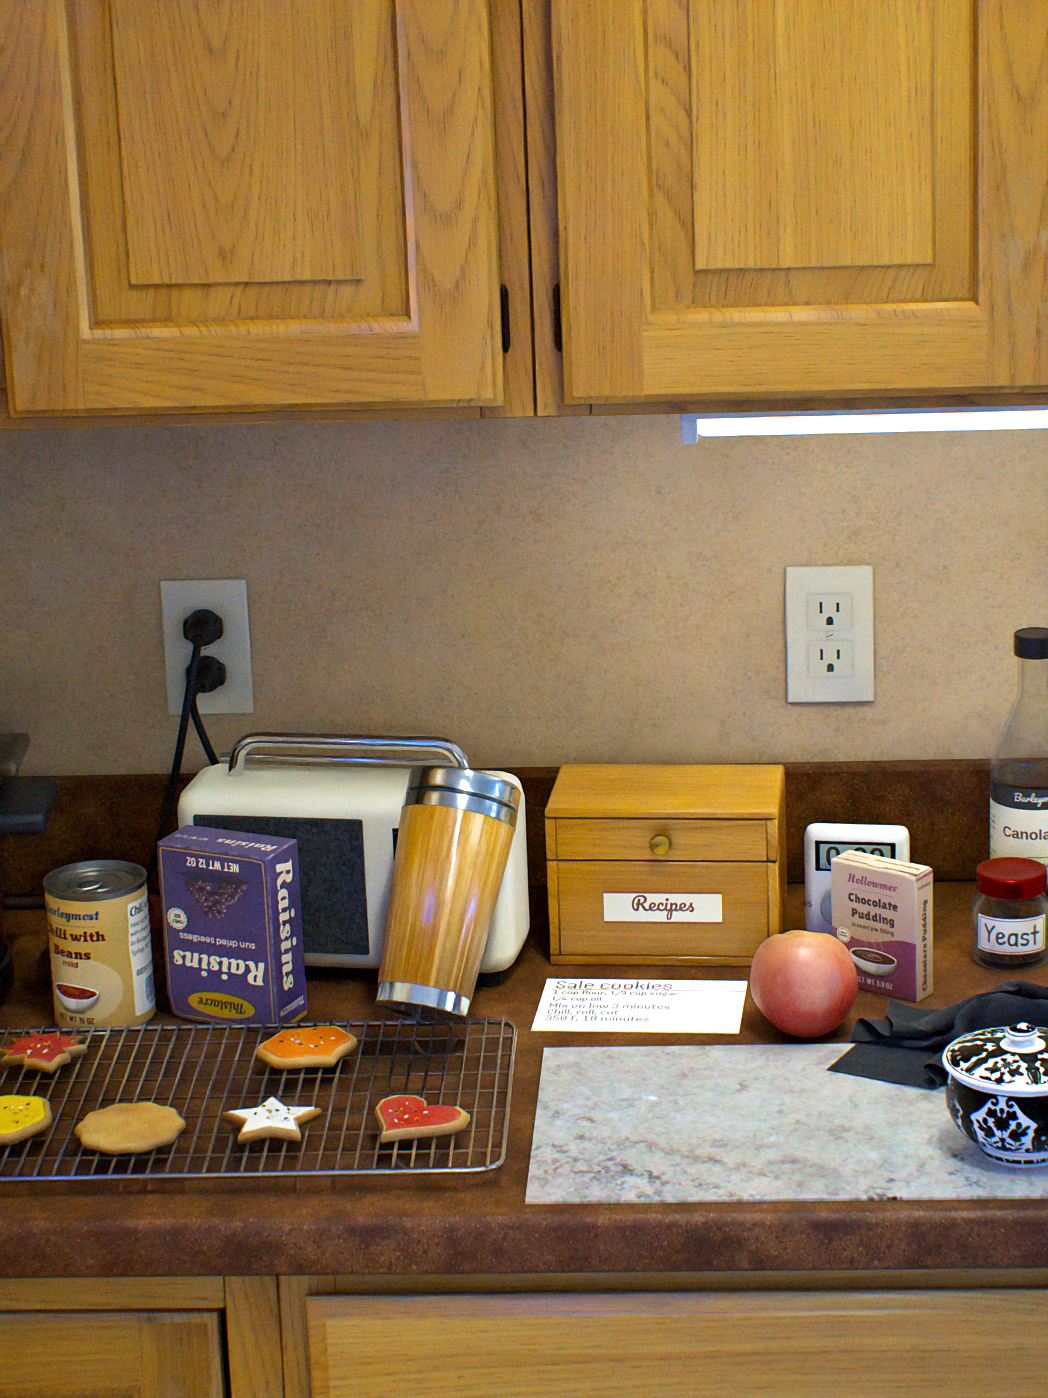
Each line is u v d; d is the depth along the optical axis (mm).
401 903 2542
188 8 2387
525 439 2798
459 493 2814
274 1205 2333
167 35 2393
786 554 2815
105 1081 2496
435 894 2531
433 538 2826
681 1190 2327
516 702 2863
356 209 2421
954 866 2862
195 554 2840
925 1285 2335
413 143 2405
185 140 2414
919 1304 2320
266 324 2451
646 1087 2489
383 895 2666
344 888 2668
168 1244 2318
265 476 2818
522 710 2865
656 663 2847
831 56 2374
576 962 2722
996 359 2428
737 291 2432
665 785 2731
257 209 2425
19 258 2443
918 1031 2531
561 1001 2651
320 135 2408
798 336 2430
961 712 2846
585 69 2384
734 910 2694
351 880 2665
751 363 2438
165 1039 2611
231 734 2883
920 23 2365
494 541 2824
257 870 2576
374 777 2687
